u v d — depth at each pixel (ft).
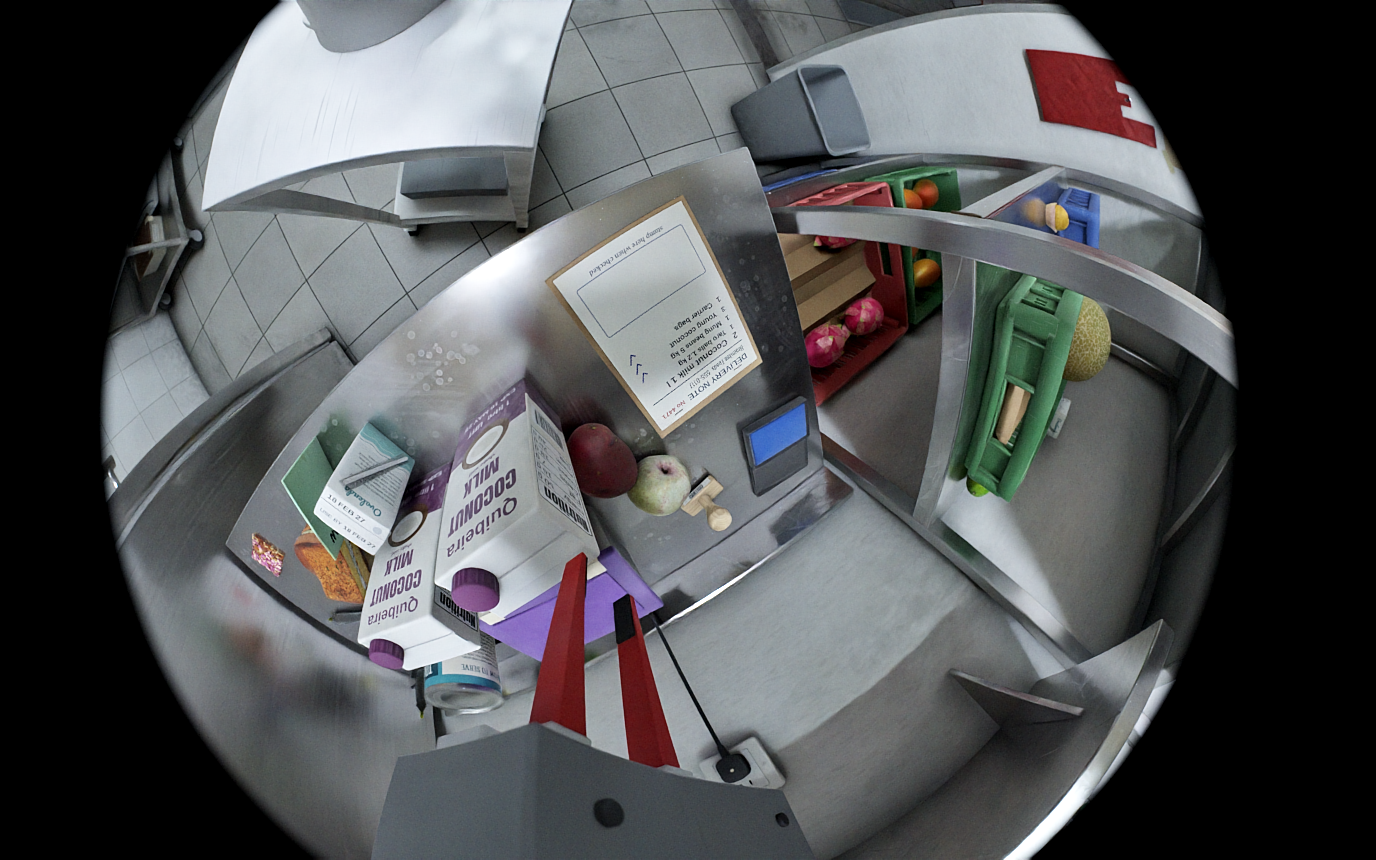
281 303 1.990
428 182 1.711
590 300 1.018
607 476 1.079
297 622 0.883
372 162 0.537
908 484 1.692
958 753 0.568
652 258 1.032
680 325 1.178
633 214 0.957
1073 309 0.524
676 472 1.255
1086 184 0.798
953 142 1.791
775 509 1.883
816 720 1.016
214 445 0.735
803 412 1.594
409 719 1.154
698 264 1.099
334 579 0.850
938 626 1.067
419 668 1.073
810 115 2.285
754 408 1.512
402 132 0.493
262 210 0.481
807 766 0.856
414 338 0.846
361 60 0.290
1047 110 0.688
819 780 0.780
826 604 1.432
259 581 0.761
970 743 0.570
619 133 2.873
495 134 0.614
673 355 1.219
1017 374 0.761
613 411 1.243
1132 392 0.925
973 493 1.241
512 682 1.534
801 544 1.747
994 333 0.795
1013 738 0.381
